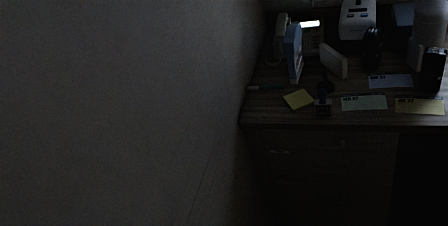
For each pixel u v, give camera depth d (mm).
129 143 591
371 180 1217
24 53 401
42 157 425
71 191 470
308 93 1164
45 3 429
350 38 1219
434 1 1000
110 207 546
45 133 430
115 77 556
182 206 777
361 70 1185
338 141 1125
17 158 393
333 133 1106
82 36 489
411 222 1533
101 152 526
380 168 1164
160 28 686
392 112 1021
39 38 421
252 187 1323
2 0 374
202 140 879
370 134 1070
